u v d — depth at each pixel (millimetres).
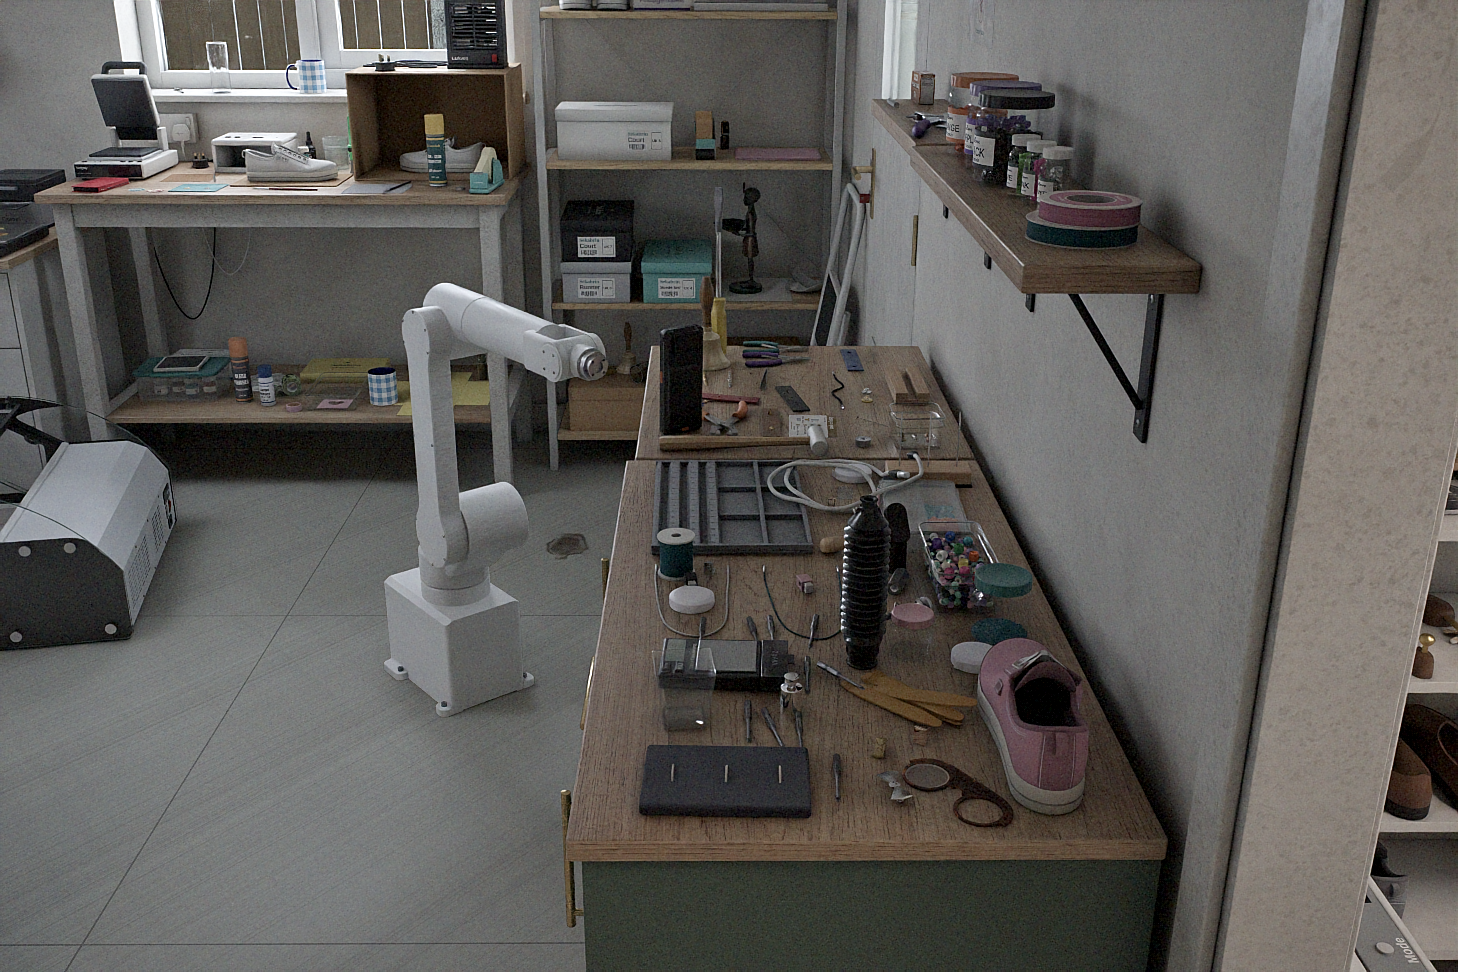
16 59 4276
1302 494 973
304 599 3518
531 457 4481
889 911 1221
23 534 3231
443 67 4090
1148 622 1306
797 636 1526
